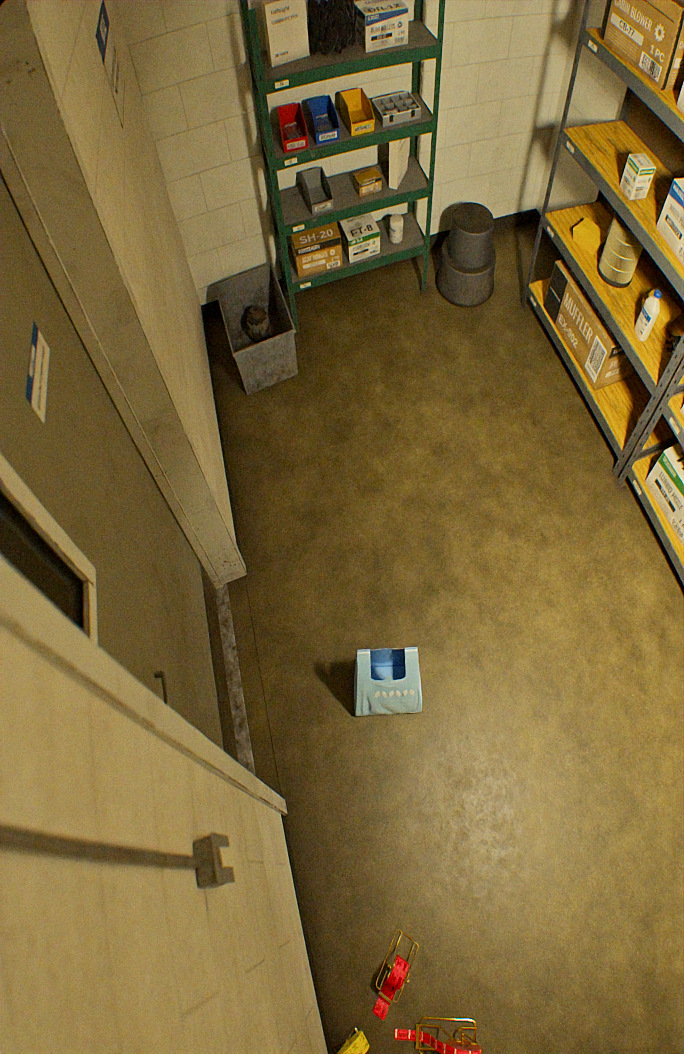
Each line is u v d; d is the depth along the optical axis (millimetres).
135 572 1399
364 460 2808
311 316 3299
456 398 2977
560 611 2411
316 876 1973
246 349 2770
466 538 2589
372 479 2754
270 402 3001
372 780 2122
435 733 2195
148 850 676
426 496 2700
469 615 2416
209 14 2124
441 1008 1766
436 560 2541
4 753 444
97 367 1396
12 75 839
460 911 1905
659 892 1888
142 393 1538
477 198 3381
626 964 1788
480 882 1946
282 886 1653
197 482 1920
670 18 1642
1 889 385
